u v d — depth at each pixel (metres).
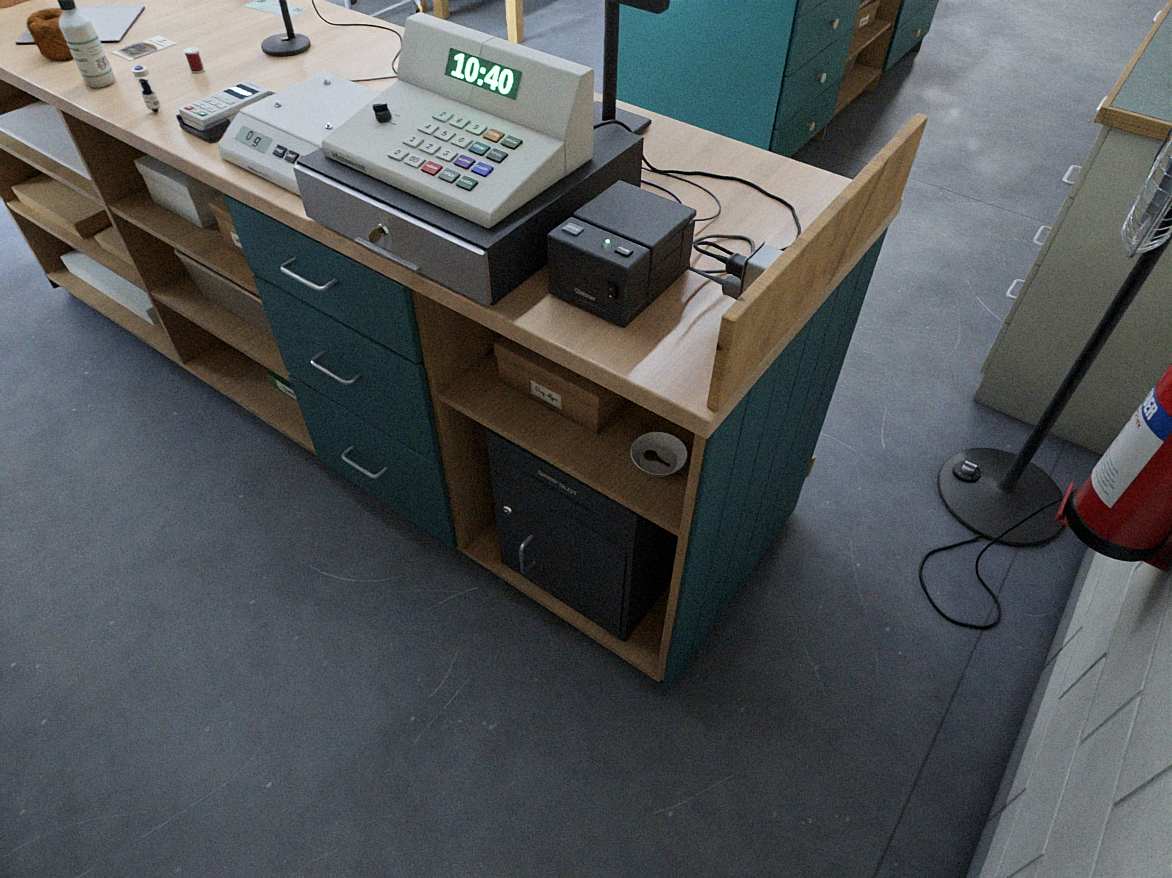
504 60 1.264
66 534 2.058
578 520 1.556
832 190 1.481
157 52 1.844
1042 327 2.163
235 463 2.223
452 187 1.213
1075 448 2.299
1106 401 2.181
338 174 1.292
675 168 1.527
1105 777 1.125
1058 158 3.406
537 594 1.842
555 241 1.179
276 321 1.729
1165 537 1.305
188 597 1.939
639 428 1.487
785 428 1.526
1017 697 1.796
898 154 1.284
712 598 1.695
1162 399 1.173
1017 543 2.061
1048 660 1.823
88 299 2.536
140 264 2.095
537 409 1.516
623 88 3.231
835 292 1.359
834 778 1.672
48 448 2.251
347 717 1.746
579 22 4.318
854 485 2.198
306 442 2.145
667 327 1.214
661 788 1.654
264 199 1.440
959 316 2.691
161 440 2.276
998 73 3.957
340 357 1.648
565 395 1.459
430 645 1.863
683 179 1.495
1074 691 1.491
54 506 2.117
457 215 1.217
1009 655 1.864
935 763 1.695
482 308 1.242
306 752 1.694
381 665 1.828
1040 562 2.037
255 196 1.452
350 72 1.786
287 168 1.438
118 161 1.933
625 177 1.396
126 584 1.961
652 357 1.169
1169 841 0.857
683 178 1.495
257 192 1.452
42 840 1.574
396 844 1.577
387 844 1.577
